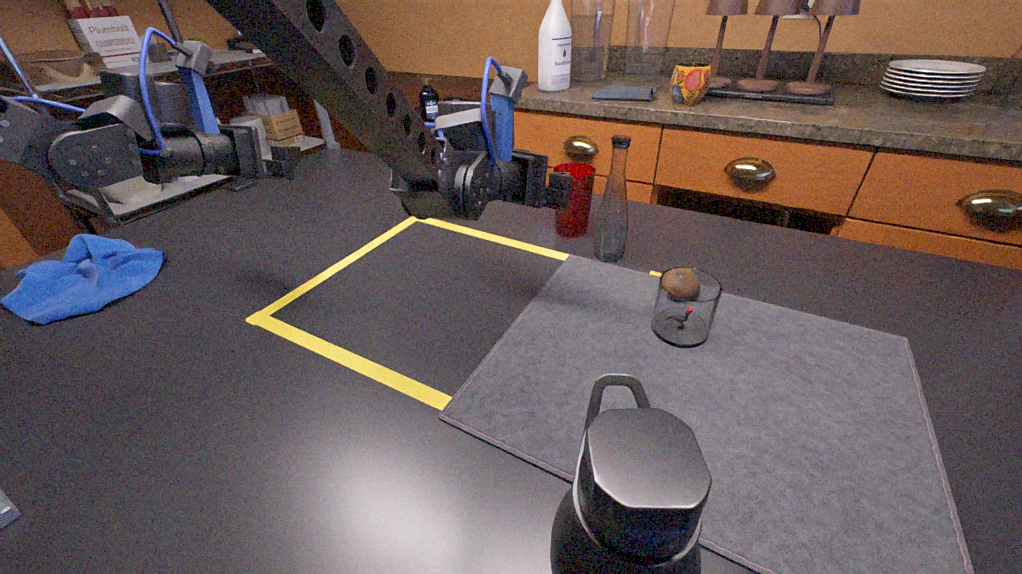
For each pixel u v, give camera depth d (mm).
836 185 871
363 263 813
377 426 511
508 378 560
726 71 1228
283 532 414
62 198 1547
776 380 543
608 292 706
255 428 514
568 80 1146
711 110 935
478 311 683
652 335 618
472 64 1640
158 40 1712
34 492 457
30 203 1523
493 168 523
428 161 352
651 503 156
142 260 808
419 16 1649
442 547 399
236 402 548
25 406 554
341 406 537
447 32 1624
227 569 389
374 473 462
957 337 601
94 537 416
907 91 944
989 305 655
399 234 903
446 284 747
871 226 877
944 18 982
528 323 649
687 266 769
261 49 213
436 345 622
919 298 674
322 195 1087
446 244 862
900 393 520
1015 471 440
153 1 1668
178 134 527
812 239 831
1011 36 946
